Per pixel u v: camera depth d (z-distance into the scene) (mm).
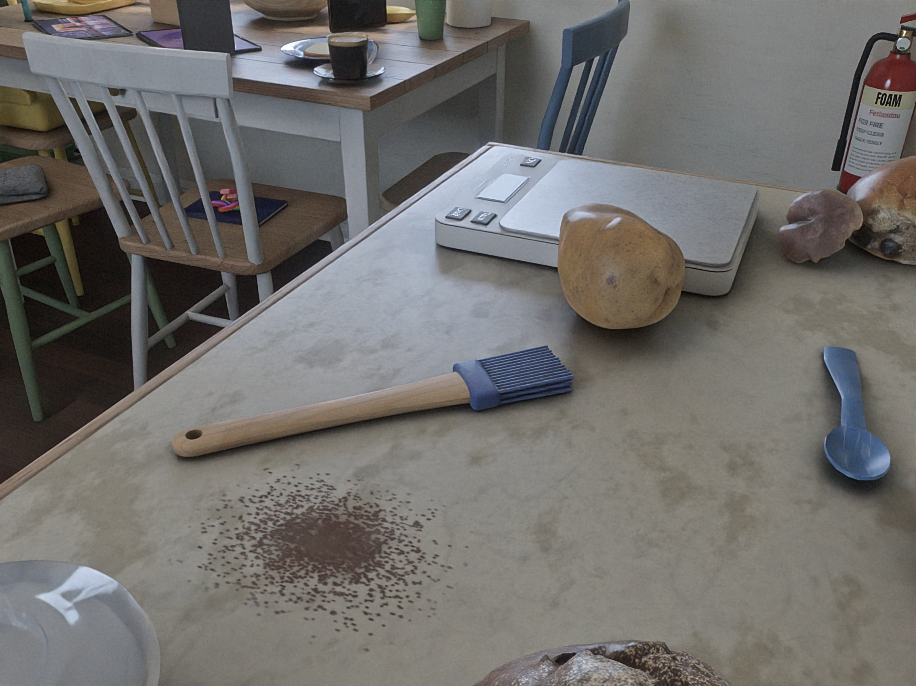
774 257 627
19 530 381
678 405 466
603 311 498
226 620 338
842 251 637
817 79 2021
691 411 461
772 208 707
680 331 534
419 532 381
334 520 386
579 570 362
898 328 539
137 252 1752
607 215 510
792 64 2029
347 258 620
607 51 1748
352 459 424
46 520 386
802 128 2084
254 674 317
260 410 459
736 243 590
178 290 2538
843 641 332
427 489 406
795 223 621
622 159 2312
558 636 333
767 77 2065
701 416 458
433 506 396
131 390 2091
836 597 351
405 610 343
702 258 569
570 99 2296
